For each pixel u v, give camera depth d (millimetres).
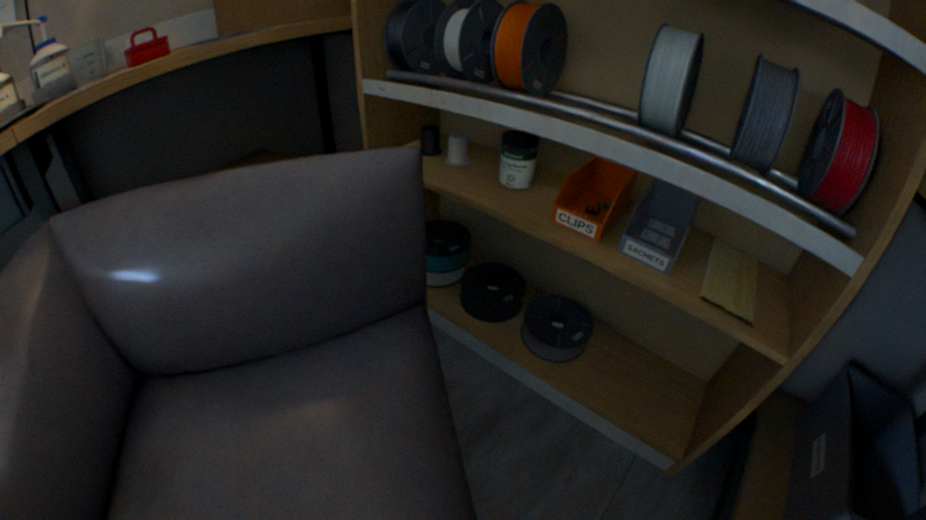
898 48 147
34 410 233
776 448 589
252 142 1332
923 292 348
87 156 824
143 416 406
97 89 402
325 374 485
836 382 512
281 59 1243
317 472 368
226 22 805
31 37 473
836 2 186
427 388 515
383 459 399
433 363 571
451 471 433
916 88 170
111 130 860
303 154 1554
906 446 323
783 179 472
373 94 815
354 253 483
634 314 969
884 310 445
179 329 415
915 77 168
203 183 429
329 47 1283
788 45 401
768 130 373
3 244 643
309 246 449
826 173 329
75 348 331
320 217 449
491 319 1069
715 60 522
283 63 1259
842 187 322
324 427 415
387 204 484
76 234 376
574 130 547
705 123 604
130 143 937
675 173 468
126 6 687
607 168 774
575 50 711
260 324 457
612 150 520
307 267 456
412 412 466
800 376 674
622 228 715
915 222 333
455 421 936
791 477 516
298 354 528
